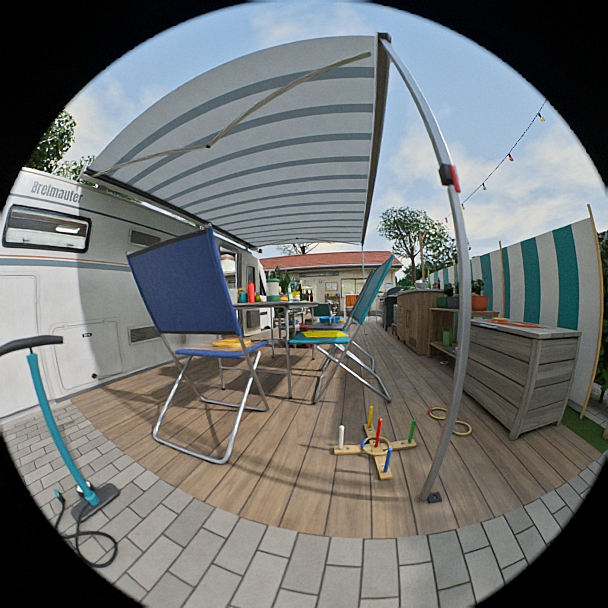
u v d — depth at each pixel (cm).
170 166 127.7
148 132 76.5
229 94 66.4
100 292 131.4
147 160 107.6
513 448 52.1
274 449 83.3
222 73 48.6
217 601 13.5
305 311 1307.6
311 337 139.6
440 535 30.1
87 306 117.4
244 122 95.0
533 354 53.7
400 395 133.1
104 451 54.2
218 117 84.8
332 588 20.9
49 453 30.5
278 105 82.0
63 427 53.3
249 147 125.6
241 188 194.4
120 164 91.5
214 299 77.0
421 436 83.3
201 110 74.2
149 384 146.3
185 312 83.1
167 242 64.2
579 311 50.9
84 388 108.1
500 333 80.3
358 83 61.0
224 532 37.2
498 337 82.1
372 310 1042.0
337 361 124.4
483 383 93.4
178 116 73.0
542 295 87.2
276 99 76.4
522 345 61.9
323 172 167.9
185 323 87.0
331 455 78.7
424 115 33.2
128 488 41.3
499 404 74.3
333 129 106.6
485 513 30.3
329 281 1074.1
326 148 130.4
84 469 37.5
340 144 123.9
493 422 76.6
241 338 86.8
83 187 84.3
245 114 82.2
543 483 25.8
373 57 39.9
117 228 139.7
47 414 21.8
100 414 82.2
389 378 168.4
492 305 158.9
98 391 111.5
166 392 135.4
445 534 29.7
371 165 146.5
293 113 90.5
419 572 20.4
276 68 51.4
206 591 15.6
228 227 320.5
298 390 153.6
